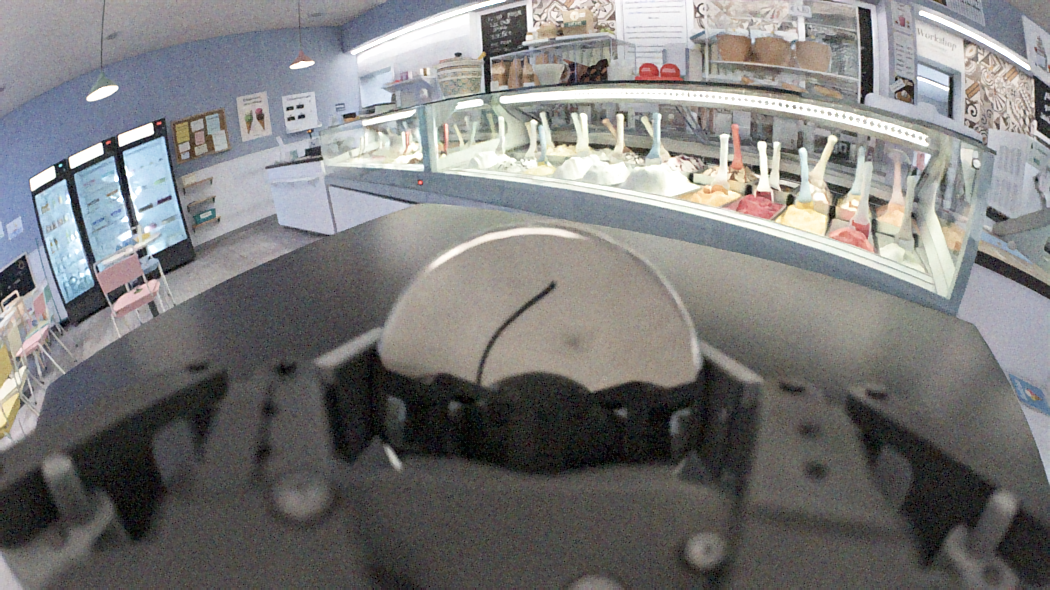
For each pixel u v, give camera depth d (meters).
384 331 0.080
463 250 0.081
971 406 0.245
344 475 0.295
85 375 0.393
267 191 5.051
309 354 0.464
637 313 0.077
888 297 0.512
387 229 0.959
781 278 0.597
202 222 4.083
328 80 5.282
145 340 0.507
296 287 0.666
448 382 0.077
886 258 0.663
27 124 1.220
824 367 0.375
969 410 0.242
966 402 0.254
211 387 0.051
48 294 1.557
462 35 4.300
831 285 0.565
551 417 0.075
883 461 0.239
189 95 3.422
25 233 1.674
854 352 0.391
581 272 0.079
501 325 0.078
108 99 2.328
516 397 0.076
